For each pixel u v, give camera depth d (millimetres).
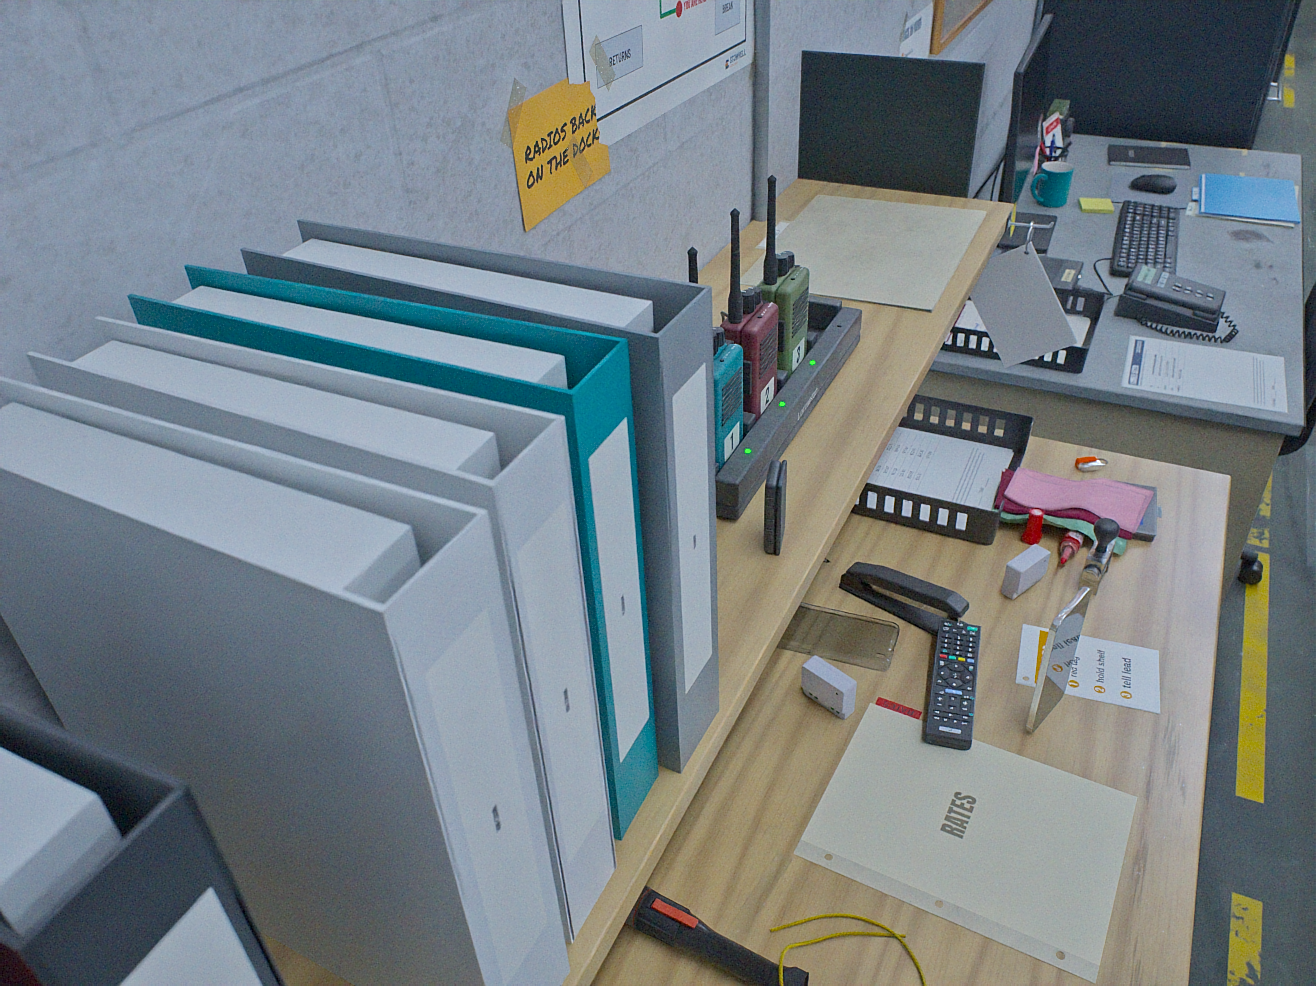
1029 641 1219
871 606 1281
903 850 1001
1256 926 1869
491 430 424
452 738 372
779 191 1411
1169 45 2988
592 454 449
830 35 1455
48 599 444
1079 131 3218
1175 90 3043
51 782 282
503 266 542
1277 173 2805
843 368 1018
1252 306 2193
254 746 424
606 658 513
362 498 382
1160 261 2343
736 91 1204
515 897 451
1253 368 1988
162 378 464
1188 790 1043
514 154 830
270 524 372
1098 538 1250
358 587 349
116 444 421
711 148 1176
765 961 888
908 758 1090
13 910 262
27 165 483
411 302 496
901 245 1243
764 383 881
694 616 583
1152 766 1069
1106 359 2041
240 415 419
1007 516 1375
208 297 532
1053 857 988
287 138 619
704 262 1232
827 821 1031
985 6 2283
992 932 930
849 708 1130
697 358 500
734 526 824
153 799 278
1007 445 1540
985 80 2575
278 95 605
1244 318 2152
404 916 447
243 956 304
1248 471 1932
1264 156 2915
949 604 1204
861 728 1125
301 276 547
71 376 463
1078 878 969
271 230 623
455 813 388
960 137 1325
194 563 361
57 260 506
